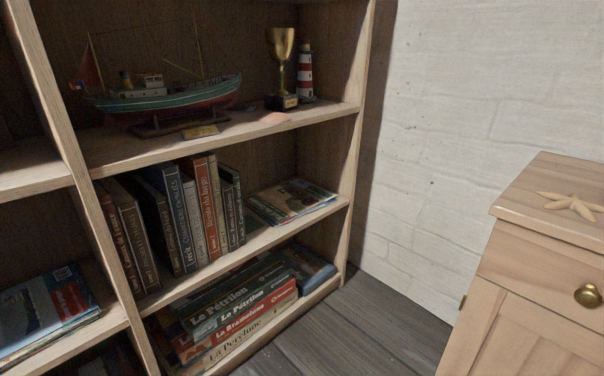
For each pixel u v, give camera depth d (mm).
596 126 697
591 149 716
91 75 570
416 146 1040
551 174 628
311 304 1237
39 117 632
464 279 1070
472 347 649
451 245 1062
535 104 768
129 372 861
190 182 678
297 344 1093
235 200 788
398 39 967
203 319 854
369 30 854
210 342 886
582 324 484
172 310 913
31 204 687
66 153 458
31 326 590
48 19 600
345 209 1154
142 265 660
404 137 1062
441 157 990
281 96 848
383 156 1152
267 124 746
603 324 462
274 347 1083
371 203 1268
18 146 591
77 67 659
